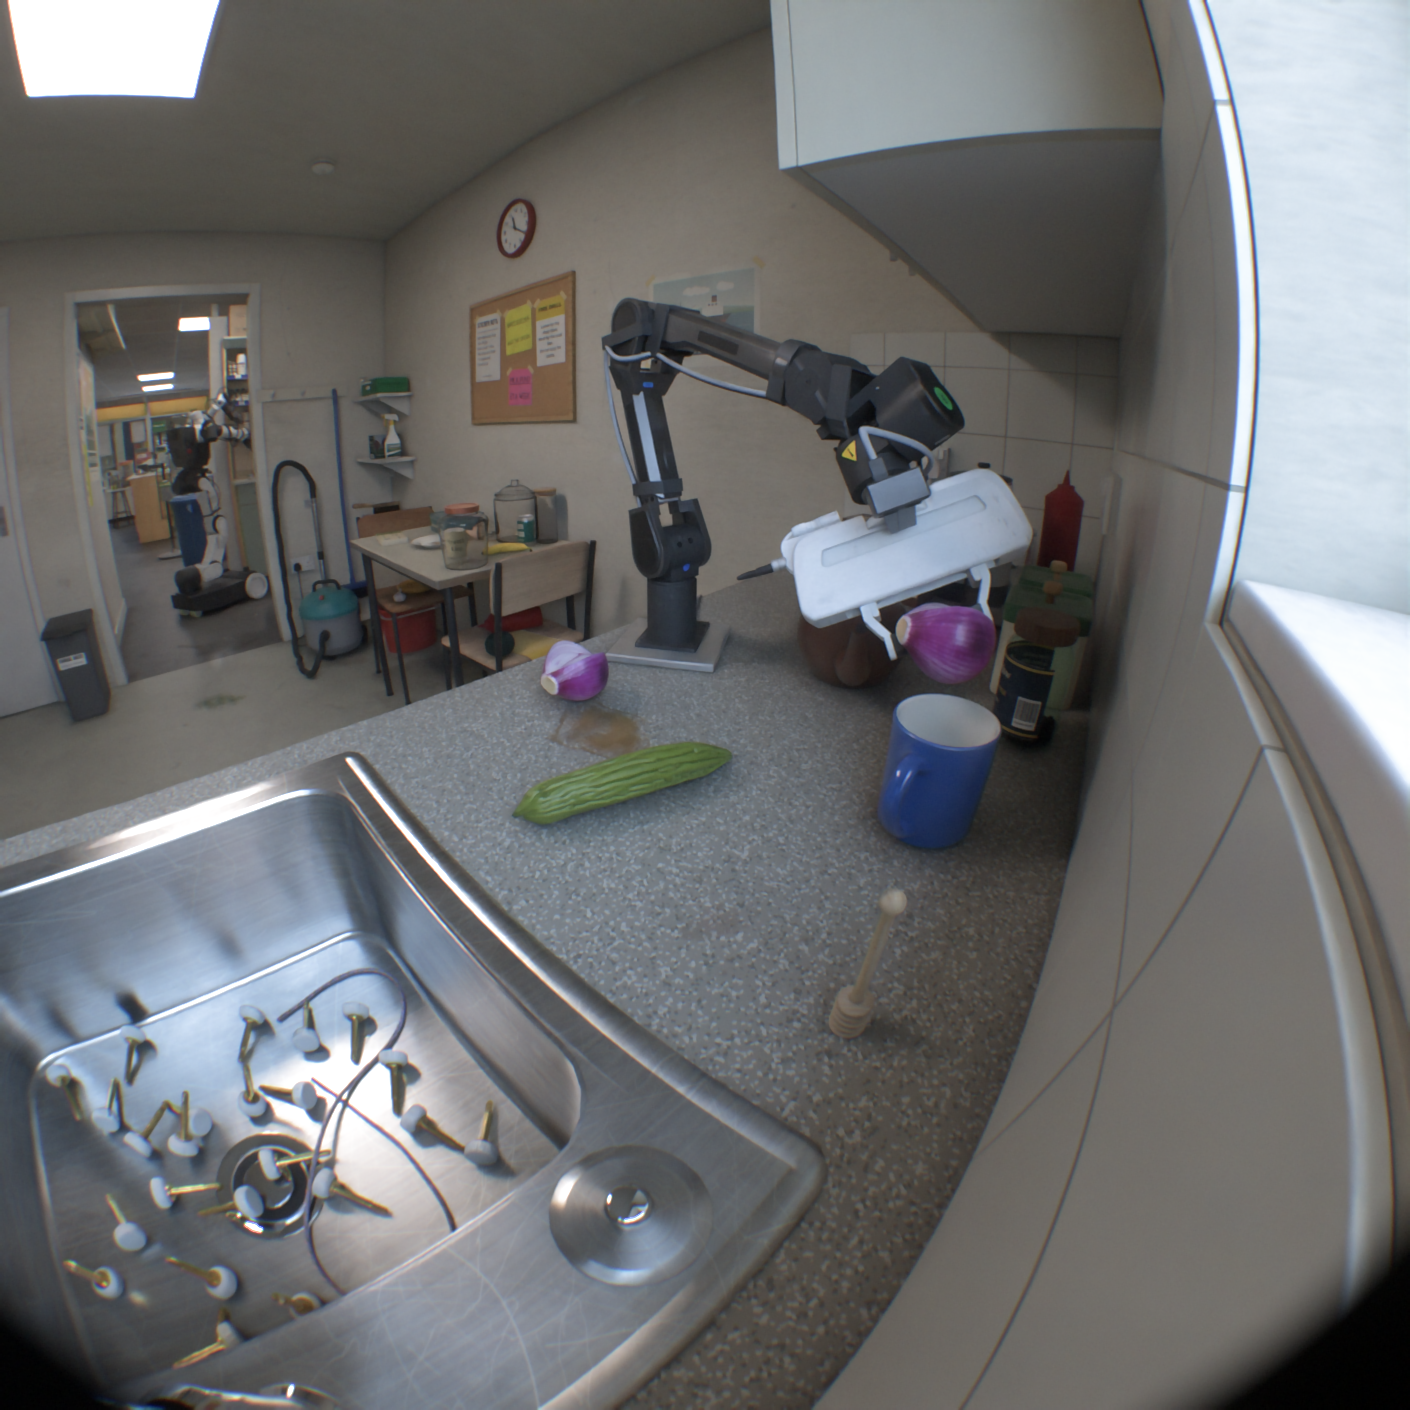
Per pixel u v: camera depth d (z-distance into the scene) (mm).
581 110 1678
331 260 2696
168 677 2324
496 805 420
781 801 430
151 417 8398
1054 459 1025
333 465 3005
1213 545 156
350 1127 245
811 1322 84
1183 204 191
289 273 2531
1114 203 339
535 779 458
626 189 1639
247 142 1425
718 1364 69
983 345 1074
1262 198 104
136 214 1639
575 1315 88
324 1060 295
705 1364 69
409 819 388
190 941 314
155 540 5872
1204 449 182
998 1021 214
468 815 405
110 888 268
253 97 1165
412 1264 98
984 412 1108
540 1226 126
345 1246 154
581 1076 205
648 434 682
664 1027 237
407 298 2796
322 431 2911
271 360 2585
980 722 381
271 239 2392
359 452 3117
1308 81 71
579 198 1786
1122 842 187
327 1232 160
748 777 464
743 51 1240
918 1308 67
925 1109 174
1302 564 123
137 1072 215
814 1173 150
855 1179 146
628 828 401
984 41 265
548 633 2006
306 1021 318
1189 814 116
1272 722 89
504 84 1447
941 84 298
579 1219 128
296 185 1906
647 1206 127
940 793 343
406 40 1108
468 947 280
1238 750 94
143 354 4616
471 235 2275
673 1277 107
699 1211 134
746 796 438
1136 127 222
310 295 2661
